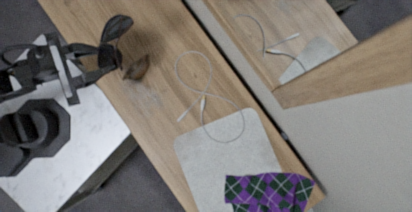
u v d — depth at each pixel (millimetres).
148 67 916
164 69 915
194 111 906
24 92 609
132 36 923
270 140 899
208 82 909
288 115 751
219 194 885
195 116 905
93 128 1099
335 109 472
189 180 888
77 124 1100
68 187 1084
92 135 1097
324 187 924
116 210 1669
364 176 550
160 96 909
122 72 915
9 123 937
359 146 482
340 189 766
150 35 923
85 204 1671
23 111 1022
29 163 1090
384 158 430
